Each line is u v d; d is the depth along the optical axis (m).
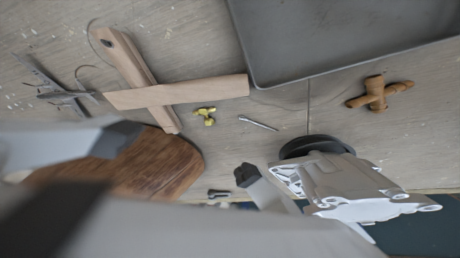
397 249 0.834
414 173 0.251
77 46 0.149
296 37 0.128
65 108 0.207
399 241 0.867
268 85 0.155
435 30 0.117
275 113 0.187
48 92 0.190
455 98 0.158
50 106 0.206
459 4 0.104
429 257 0.771
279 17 0.119
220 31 0.131
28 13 0.132
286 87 0.163
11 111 0.218
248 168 0.085
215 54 0.145
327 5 0.112
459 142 0.198
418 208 0.110
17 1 0.127
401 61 0.137
